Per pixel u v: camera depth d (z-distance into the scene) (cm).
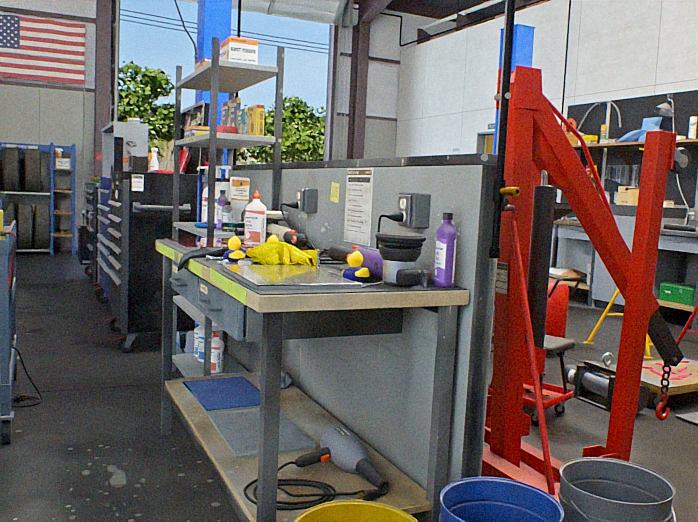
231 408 259.4
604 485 197.9
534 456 247.5
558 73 853.5
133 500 235.0
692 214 668.5
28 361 404.2
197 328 395.6
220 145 366.5
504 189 174.0
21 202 985.3
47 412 318.3
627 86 752.9
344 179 259.1
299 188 287.2
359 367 247.8
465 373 186.7
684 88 685.3
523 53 650.5
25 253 963.4
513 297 234.9
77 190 1016.8
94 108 1011.9
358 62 1157.7
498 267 237.4
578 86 822.0
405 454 217.1
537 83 227.1
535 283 240.8
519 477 222.8
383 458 220.1
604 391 366.1
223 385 287.0
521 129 227.7
